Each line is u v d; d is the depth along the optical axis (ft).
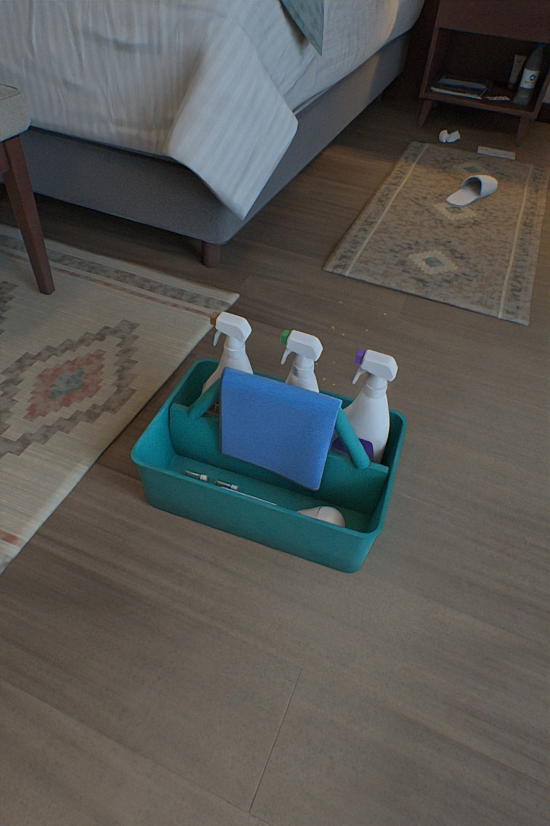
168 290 4.575
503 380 4.090
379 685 2.509
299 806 2.174
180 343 4.094
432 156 7.121
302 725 2.373
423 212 5.970
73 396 3.641
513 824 2.183
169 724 2.343
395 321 4.535
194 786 2.196
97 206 4.648
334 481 2.989
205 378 3.463
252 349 4.154
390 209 5.943
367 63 6.611
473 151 7.423
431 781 2.263
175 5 3.302
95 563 2.838
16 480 3.131
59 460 3.249
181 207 4.315
